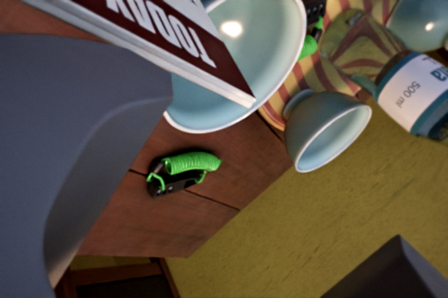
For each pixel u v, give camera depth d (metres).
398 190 1.122
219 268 1.272
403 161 1.140
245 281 1.224
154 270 1.180
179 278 1.319
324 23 0.386
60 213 0.051
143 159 0.375
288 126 0.436
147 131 0.065
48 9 0.078
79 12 0.082
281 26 0.265
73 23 0.083
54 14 0.079
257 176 0.584
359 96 0.590
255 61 0.291
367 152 1.190
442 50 1.076
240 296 1.216
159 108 0.061
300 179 1.250
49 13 0.079
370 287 0.074
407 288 0.065
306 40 0.360
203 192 0.512
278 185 1.275
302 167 0.473
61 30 0.229
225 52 0.156
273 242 1.225
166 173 0.420
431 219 1.066
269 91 0.287
